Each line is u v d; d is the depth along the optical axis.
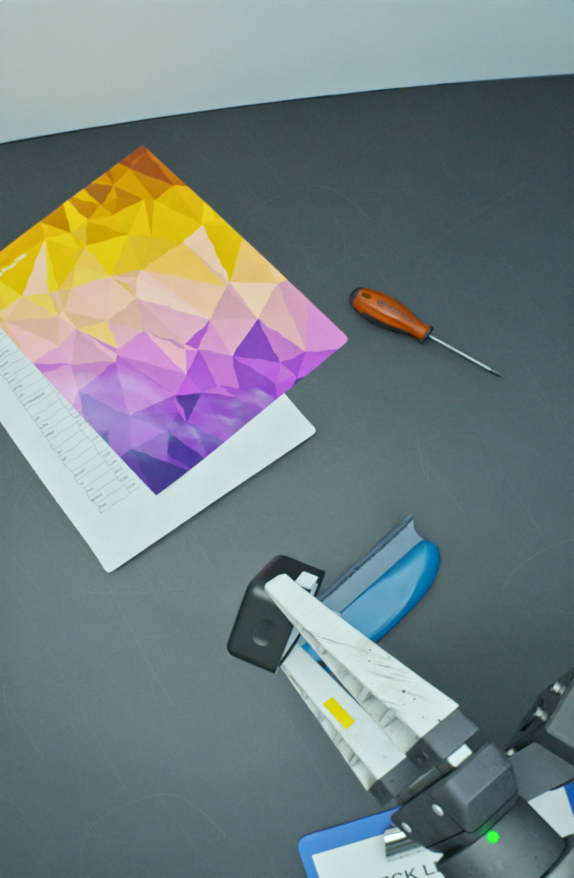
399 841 0.588
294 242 0.703
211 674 0.630
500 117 0.731
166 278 0.694
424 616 0.640
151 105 0.708
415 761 0.308
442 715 0.293
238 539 0.652
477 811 0.289
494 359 0.683
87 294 0.692
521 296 0.694
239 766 0.616
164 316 0.687
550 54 0.706
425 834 0.336
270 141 0.724
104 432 0.667
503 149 0.724
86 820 0.606
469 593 0.644
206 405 0.672
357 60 0.685
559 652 0.634
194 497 0.652
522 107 0.733
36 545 0.650
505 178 0.717
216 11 0.595
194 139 0.724
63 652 0.633
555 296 0.695
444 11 0.630
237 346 0.683
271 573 0.369
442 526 0.654
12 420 0.670
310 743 0.620
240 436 0.667
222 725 0.622
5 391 0.675
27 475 0.661
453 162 0.720
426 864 0.596
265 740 0.620
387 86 0.731
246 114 0.729
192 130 0.726
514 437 0.669
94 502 0.656
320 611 0.340
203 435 0.667
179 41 0.625
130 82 0.669
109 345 0.682
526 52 0.700
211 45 0.636
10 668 0.630
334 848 0.600
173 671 0.631
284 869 0.600
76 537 0.651
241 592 0.643
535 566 0.648
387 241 0.704
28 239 0.703
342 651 0.323
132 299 0.690
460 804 0.284
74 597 0.642
